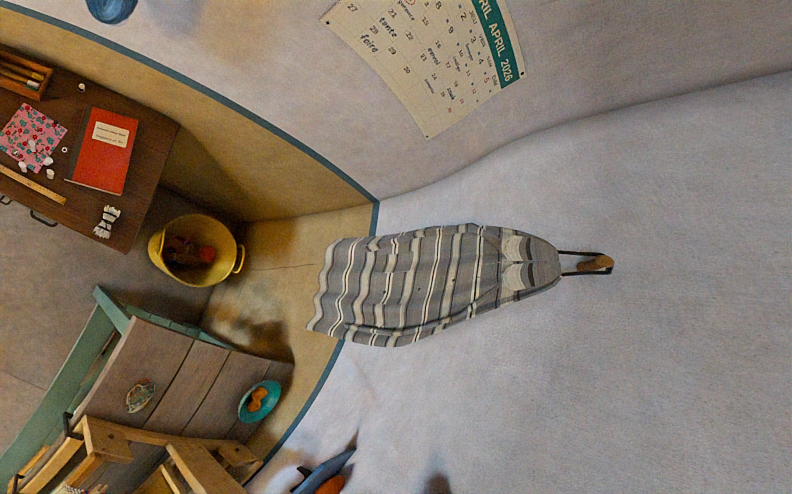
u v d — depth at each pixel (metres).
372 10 0.256
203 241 1.390
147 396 0.593
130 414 0.589
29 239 1.484
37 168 0.853
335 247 0.675
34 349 1.306
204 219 1.258
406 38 0.225
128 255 1.457
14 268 1.437
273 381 0.547
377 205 0.588
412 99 0.285
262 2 0.407
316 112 0.530
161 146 0.876
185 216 1.225
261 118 0.671
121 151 0.848
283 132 0.662
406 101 0.304
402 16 0.206
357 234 0.639
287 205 0.989
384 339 0.272
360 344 0.381
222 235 1.245
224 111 0.736
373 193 0.584
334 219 0.790
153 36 0.638
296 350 0.639
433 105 0.233
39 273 1.430
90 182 0.821
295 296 0.806
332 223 0.793
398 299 0.308
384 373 0.192
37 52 0.952
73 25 0.743
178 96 0.792
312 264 0.804
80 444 0.544
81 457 0.540
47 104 0.916
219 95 0.692
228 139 0.840
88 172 0.829
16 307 1.375
